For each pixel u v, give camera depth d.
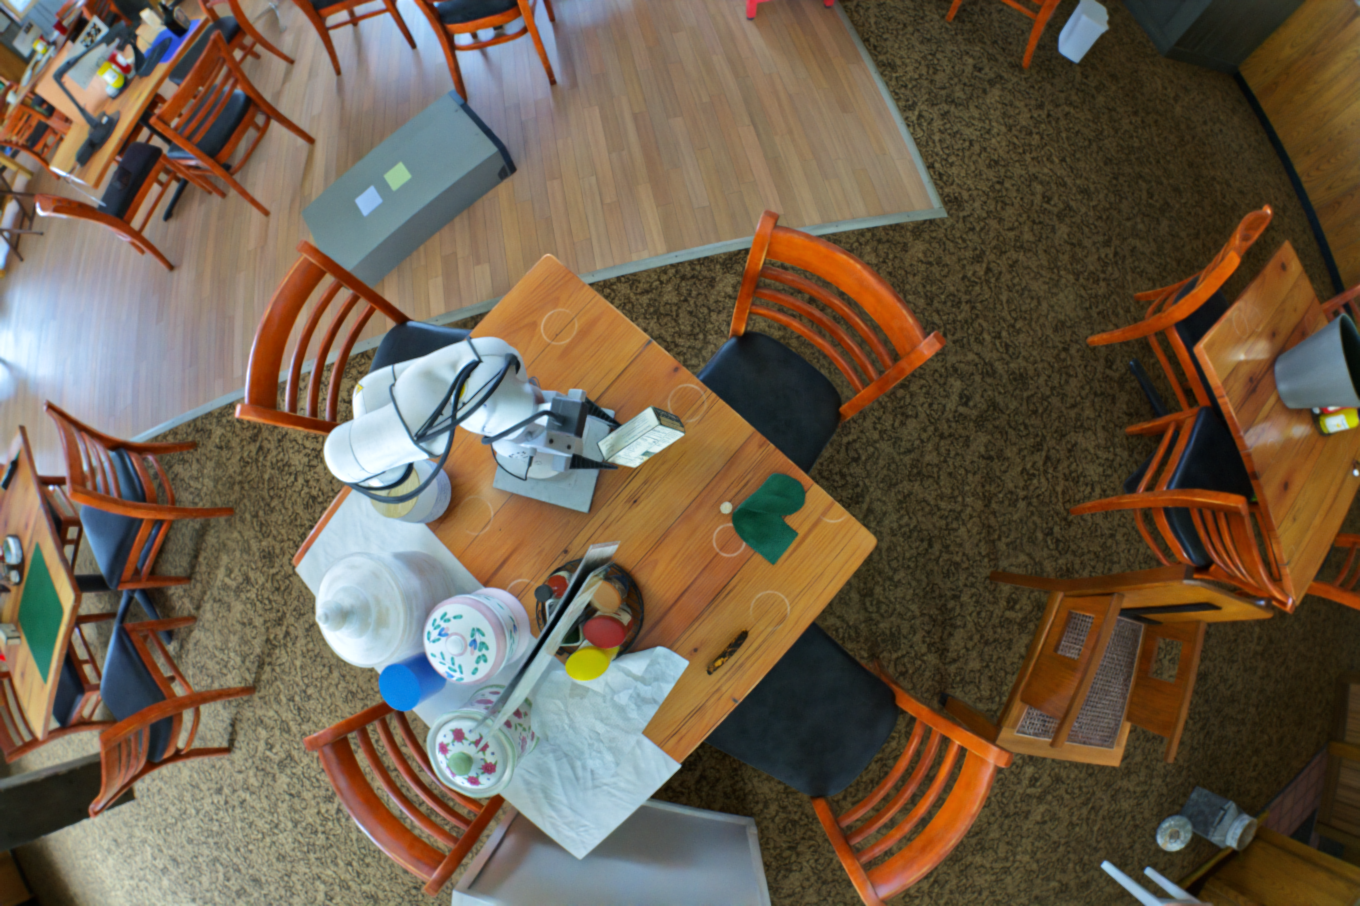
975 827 1.645
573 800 0.988
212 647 1.747
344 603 0.781
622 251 1.934
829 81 2.037
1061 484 1.810
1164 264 1.931
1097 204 1.966
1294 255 1.150
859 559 1.048
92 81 1.189
